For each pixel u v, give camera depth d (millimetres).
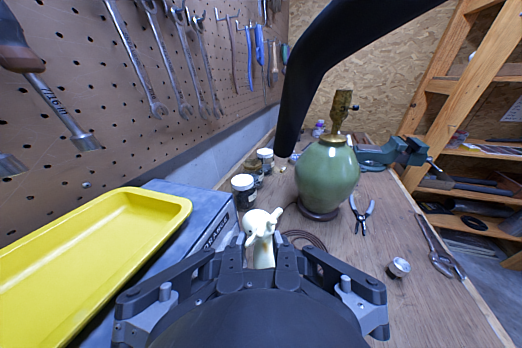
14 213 148
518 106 900
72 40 165
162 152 284
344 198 395
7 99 136
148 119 252
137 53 202
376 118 1133
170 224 155
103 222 184
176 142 310
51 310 116
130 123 229
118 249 157
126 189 203
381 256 379
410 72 947
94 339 105
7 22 110
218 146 492
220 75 407
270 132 945
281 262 94
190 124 337
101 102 195
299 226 456
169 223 156
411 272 348
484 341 258
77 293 125
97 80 188
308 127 1307
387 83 1005
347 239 419
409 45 885
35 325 109
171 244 164
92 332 108
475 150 832
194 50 316
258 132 813
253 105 637
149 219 189
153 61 245
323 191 375
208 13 336
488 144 920
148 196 191
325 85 1106
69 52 165
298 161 421
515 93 876
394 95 1030
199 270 112
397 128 1131
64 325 92
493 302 953
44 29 148
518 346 799
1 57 113
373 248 396
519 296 978
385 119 1121
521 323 872
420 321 279
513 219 1017
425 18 816
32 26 142
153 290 77
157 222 185
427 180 983
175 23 248
